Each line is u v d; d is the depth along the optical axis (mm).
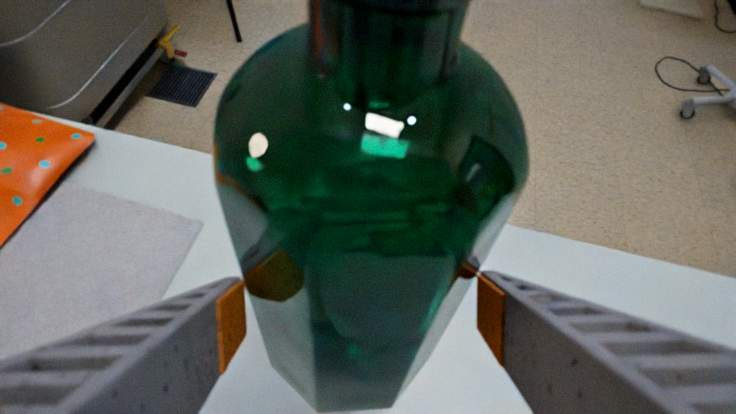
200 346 84
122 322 79
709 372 56
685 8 2179
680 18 2159
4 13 927
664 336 67
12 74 1028
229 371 219
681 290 266
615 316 76
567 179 1500
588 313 82
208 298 93
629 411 52
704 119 1738
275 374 220
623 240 1375
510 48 1903
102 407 52
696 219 1446
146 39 1398
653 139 1649
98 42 1198
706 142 1663
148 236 257
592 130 1650
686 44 2032
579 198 1457
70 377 56
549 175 1504
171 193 276
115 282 239
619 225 1407
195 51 1723
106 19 1208
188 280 244
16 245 247
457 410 217
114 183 276
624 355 65
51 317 226
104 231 256
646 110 1741
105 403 53
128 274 242
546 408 75
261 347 227
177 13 1853
